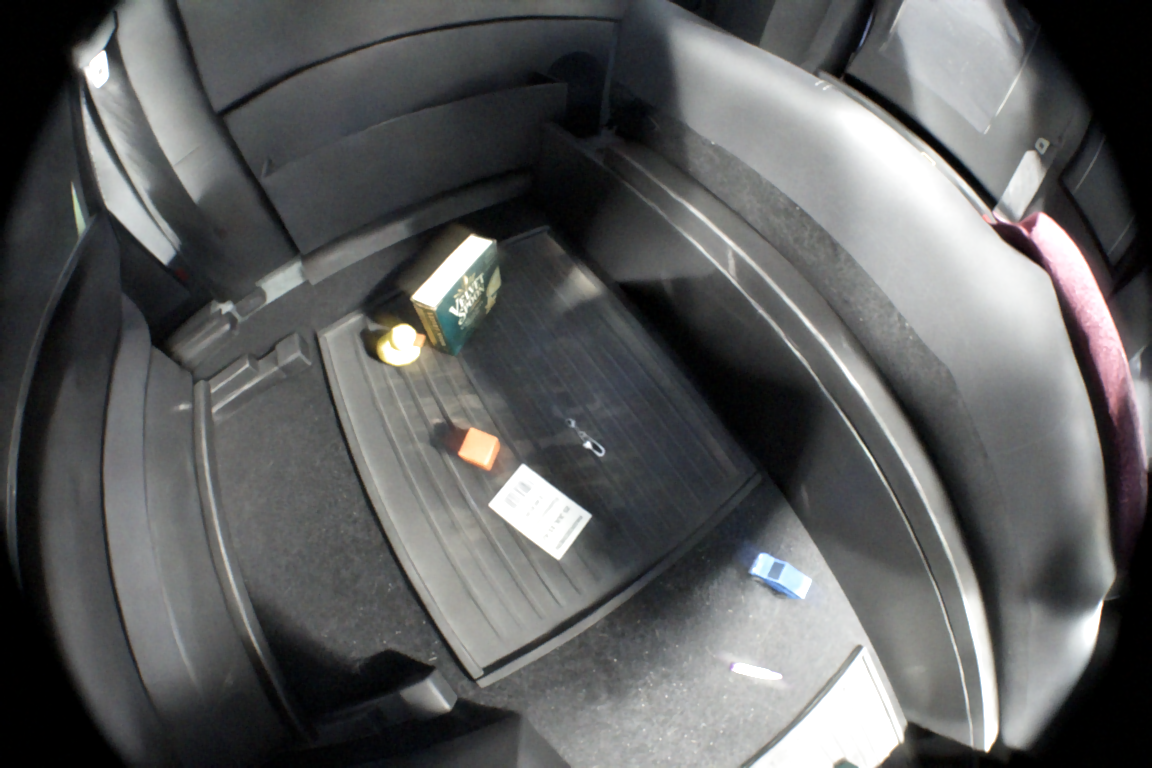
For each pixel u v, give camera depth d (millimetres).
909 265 150
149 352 162
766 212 239
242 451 300
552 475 331
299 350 335
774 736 204
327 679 207
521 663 241
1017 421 95
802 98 155
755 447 363
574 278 446
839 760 162
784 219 227
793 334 254
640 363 394
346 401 343
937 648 150
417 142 334
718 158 247
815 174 181
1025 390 87
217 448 294
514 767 137
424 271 439
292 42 168
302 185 281
